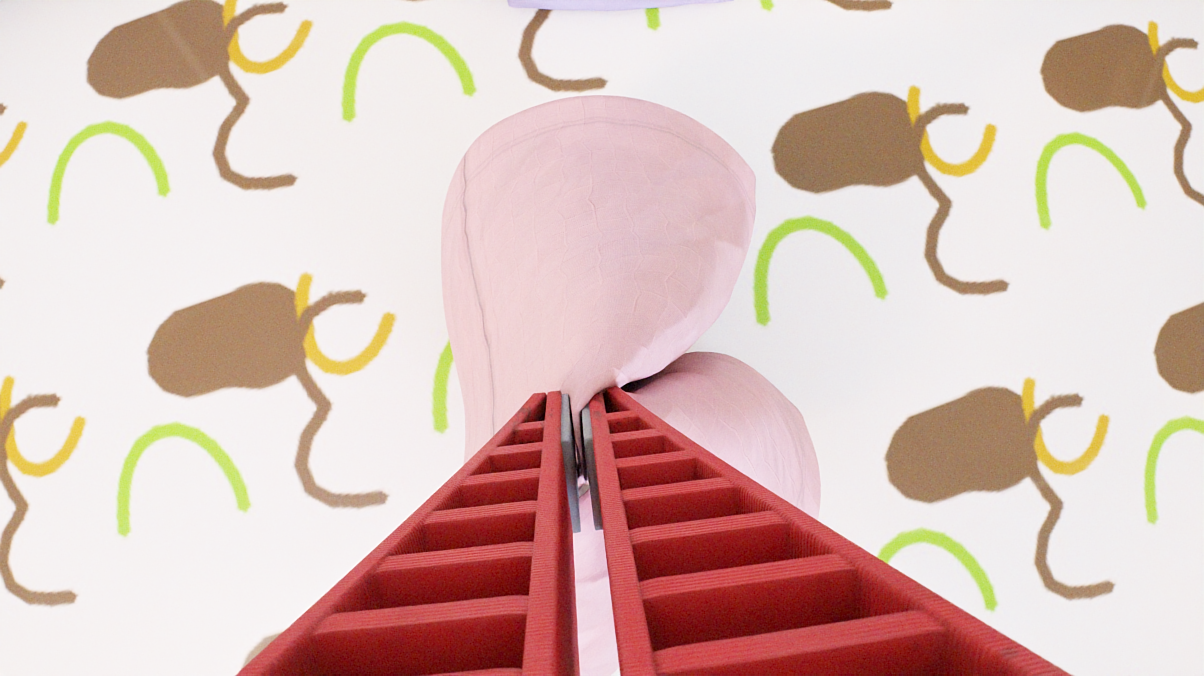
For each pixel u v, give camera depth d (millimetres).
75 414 284
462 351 195
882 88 317
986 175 314
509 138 202
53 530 278
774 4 320
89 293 291
